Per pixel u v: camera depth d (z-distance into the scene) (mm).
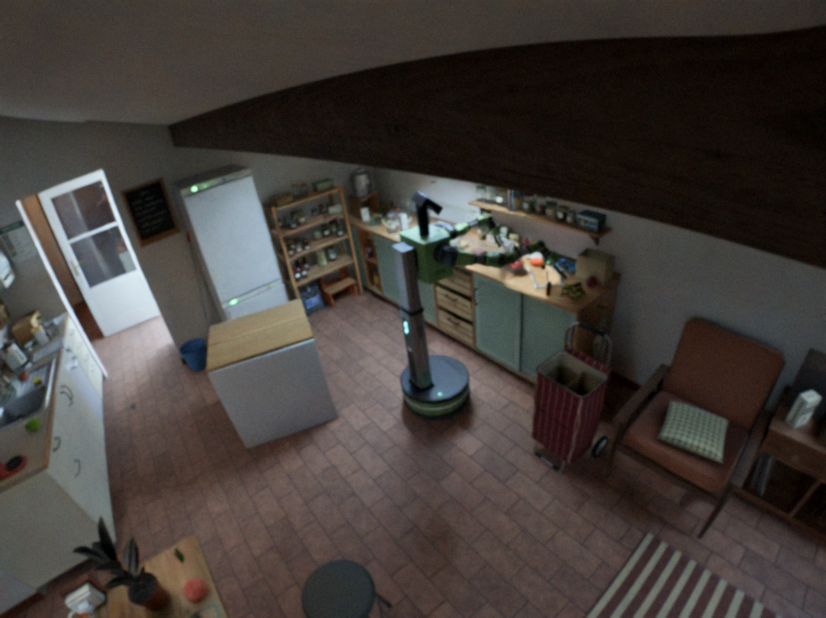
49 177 2985
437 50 551
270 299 3697
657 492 2217
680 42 323
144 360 4184
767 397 1978
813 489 1656
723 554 1800
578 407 2117
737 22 266
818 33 245
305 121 1017
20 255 3022
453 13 404
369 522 2344
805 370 1663
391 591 1965
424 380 2886
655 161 401
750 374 1967
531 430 2801
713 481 1750
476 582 1956
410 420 3036
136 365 4116
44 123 2801
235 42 603
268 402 2834
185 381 3769
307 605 1385
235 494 2596
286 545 2248
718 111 326
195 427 3200
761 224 337
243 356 2641
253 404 2793
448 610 1846
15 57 720
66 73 861
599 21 343
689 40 316
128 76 917
